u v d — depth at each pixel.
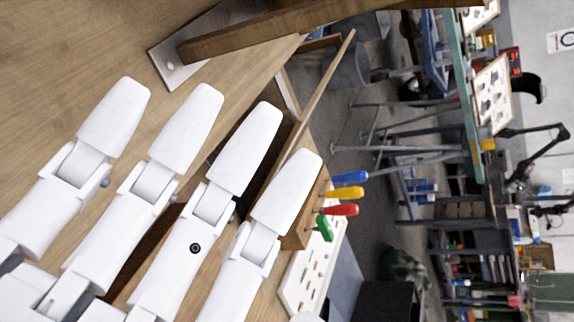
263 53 0.539
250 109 1.035
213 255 0.775
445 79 3.858
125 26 0.343
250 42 0.356
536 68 5.994
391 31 4.673
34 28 0.275
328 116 2.696
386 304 2.596
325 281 1.265
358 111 3.260
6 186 0.248
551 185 6.936
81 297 0.109
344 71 2.594
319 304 1.201
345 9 0.315
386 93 4.116
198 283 0.731
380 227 3.372
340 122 2.877
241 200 0.945
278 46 0.578
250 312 0.836
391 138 3.607
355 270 2.763
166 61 0.374
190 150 0.135
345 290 2.572
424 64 3.202
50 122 0.276
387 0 0.301
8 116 0.254
